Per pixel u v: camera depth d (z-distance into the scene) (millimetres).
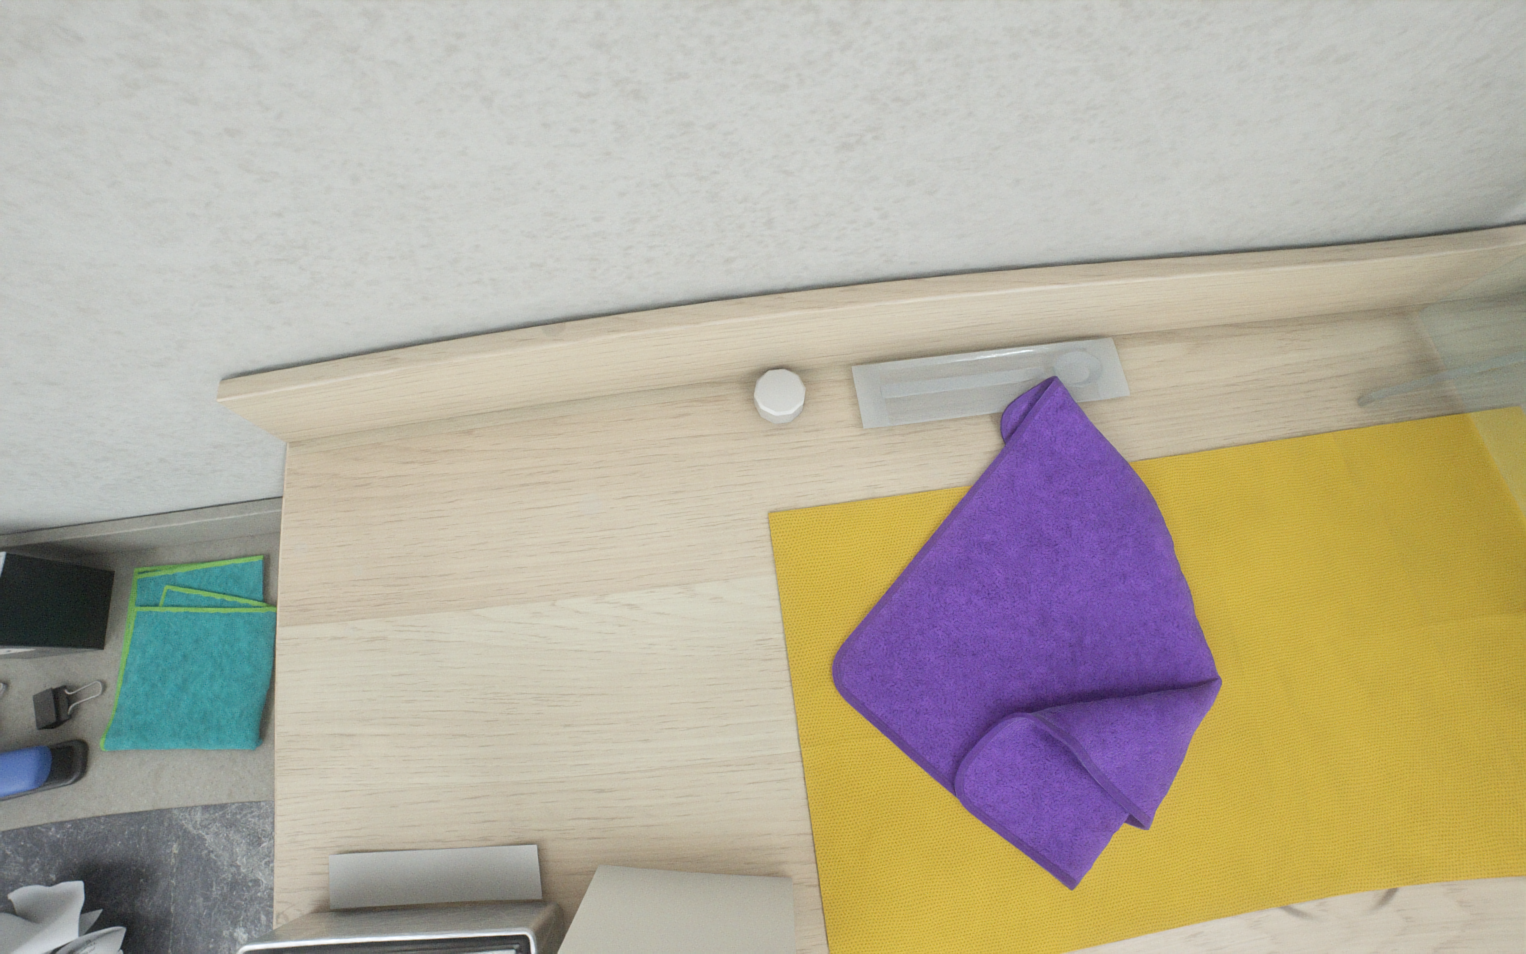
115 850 527
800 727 369
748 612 391
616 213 301
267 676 567
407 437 427
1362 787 348
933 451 417
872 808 355
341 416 404
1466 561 386
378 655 385
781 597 391
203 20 183
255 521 576
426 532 408
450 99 228
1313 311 435
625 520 408
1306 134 291
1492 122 299
